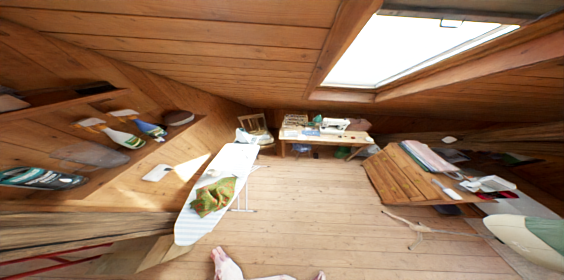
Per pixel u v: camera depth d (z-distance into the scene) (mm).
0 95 285
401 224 1353
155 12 290
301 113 2462
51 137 426
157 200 802
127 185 643
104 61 527
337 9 257
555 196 1748
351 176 1859
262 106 2087
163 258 838
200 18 301
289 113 2476
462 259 1139
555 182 1737
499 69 473
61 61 431
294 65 521
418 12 357
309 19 286
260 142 1666
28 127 388
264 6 260
